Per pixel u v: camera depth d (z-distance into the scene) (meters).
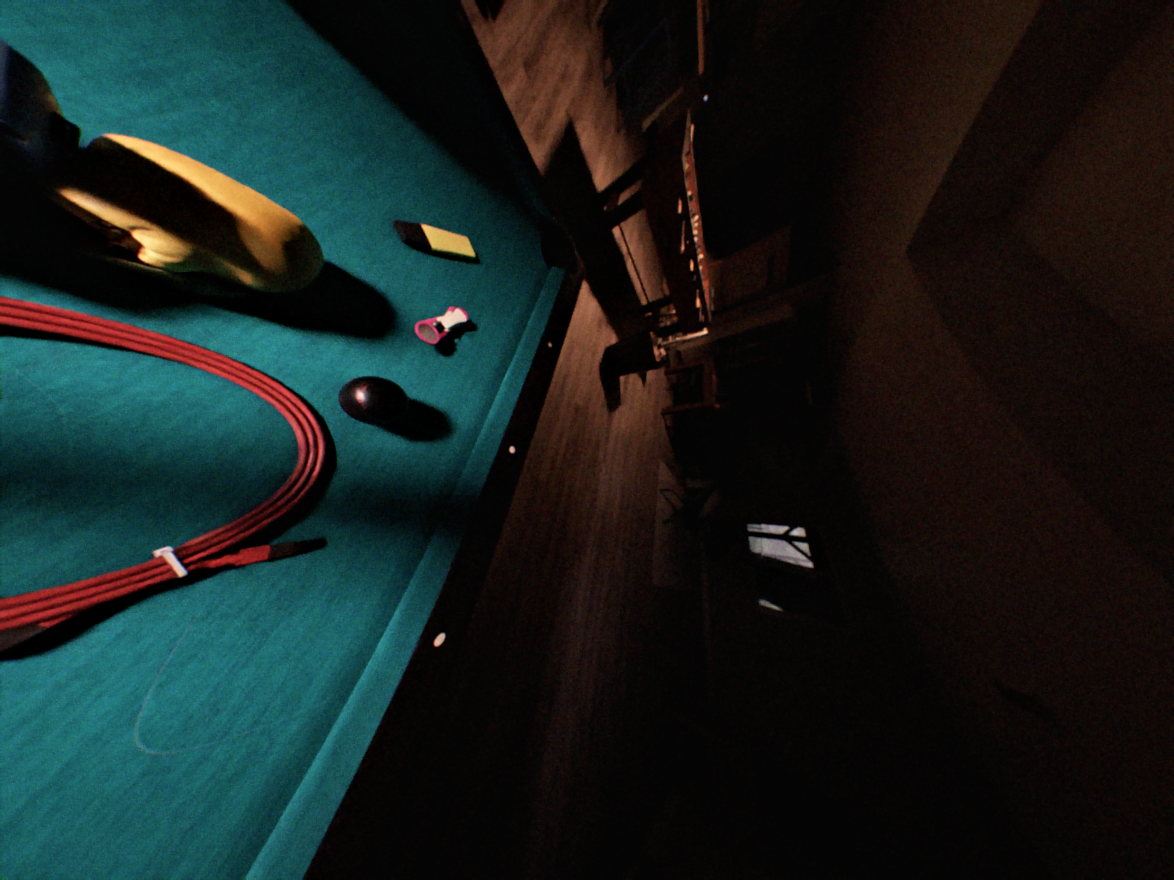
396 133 0.444
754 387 6.000
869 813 3.556
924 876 3.135
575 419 2.055
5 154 0.222
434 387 0.430
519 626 1.421
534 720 1.466
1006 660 1.746
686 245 2.240
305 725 0.309
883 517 2.649
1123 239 1.399
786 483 5.212
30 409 0.233
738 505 5.433
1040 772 1.844
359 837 0.314
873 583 4.158
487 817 1.246
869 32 3.624
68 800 0.241
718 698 4.375
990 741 2.148
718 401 4.115
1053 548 1.331
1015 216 1.757
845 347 3.929
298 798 0.282
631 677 2.396
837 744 3.771
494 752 1.274
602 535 2.223
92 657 0.241
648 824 2.375
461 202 0.519
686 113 2.218
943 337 1.662
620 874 2.001
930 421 1.819
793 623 4.326
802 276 6.158
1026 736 1.828
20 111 0.191
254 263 0.262
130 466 0.249
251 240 0.256
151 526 0.253
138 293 0.263
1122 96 1.460
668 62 3.352
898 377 2.082
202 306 0.281
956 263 1.794
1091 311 1.456
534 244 0.687
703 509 3.403
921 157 2.478
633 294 3.509
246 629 0.281
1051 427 1.314
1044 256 1.624
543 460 1.696
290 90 0.360
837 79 4.457
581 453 2.078
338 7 0.420
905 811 3.484
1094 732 1.466
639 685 2.508
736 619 4.652
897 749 3.608
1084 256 1.495
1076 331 1.438
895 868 3.049
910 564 2.376
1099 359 1.369
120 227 0.239
